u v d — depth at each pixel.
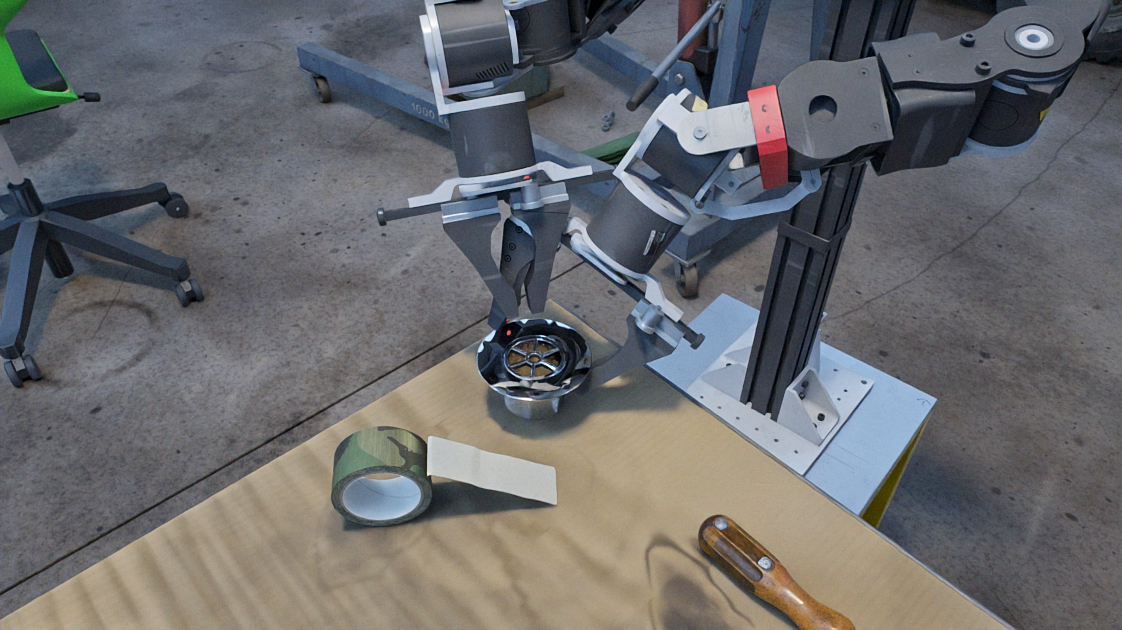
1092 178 2.521
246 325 1.964
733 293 2.078
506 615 0.501
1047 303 2.063
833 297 2.071
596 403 0.634
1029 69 0.497
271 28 3.325
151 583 0.514
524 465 0.571
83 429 1.713
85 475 1.623
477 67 0.540
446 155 2.579
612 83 2.981
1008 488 1.626
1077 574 1.483
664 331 0.582
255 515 0.553
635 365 0.592
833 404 1.110
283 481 0.575
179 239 2.224
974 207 2.390
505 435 0.609
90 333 1.936
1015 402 1.803
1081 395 1.822
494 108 0.540
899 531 1.548
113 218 2.295
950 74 0.503
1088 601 1.443
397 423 0.616
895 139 0.526
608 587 0.516
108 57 3.097
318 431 1.716
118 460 1.652
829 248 0.923
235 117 2.751
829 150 0.514
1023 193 2.451
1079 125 2.780
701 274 2.135
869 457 1.086
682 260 1.985
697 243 1.978
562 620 0.499
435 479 0.577
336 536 0.541
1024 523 1.564
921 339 1.955
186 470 1.636
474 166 0.552
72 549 1.497
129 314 1.989
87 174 2.468
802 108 0.516
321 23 3.371
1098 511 1.587
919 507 1.589
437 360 1.881
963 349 1.931
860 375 1.188
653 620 0.499
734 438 0.609
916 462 1.673
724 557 0.511
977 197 2.431
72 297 2.035
